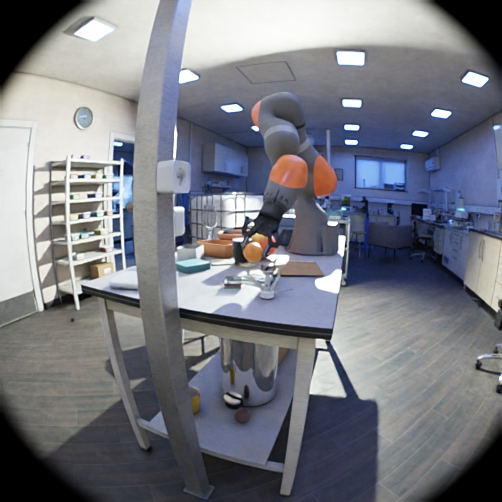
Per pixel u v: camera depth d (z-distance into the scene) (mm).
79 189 2886
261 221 885
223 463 980
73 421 1036
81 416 1099
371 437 1089
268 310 680
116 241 7006
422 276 4036
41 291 2396
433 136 4766
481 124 3060
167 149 572
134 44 1897
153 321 616
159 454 982
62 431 925
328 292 810
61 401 1162
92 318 2412
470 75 1771
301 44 2153
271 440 886
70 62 1826
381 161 7324
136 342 2073
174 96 560
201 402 1109
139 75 2663
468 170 3968
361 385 1563
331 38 1959
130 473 813
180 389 670
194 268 1019
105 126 3108
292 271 1008
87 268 3132
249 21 1754
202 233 4147
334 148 7475
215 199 3836
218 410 1062
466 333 2005
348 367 1790
